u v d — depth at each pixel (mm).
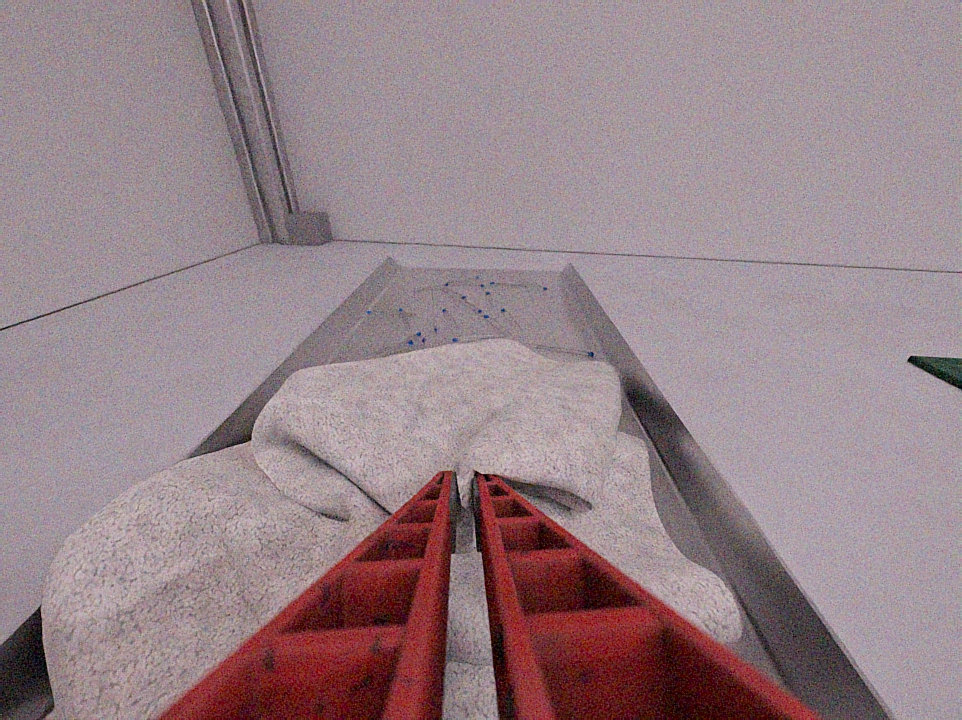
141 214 312
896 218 390
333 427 108
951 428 168
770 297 322
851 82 339
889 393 192
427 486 84
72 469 135
